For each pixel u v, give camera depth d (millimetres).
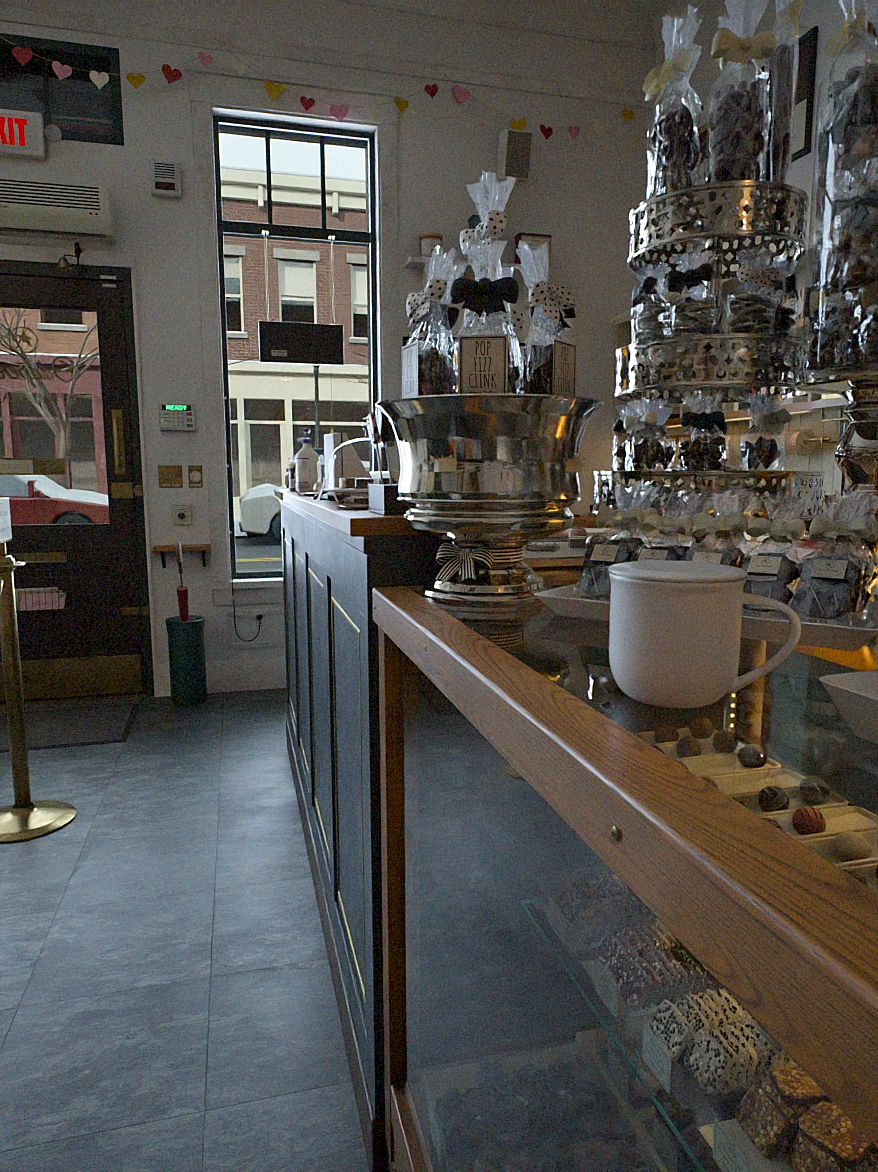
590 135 4367
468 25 4117
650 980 976
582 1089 1120
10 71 3741
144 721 3740
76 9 3650
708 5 3914
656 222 1104
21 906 2139
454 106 4154
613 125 4394
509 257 4342
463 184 4222
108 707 3941
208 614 4182
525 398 900
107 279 3836
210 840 2525
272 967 1875
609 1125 1056
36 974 1848
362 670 1225
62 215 3579
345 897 1627
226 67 3846
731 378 983
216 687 4232
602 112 4367
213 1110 1453
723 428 1210
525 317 4413
